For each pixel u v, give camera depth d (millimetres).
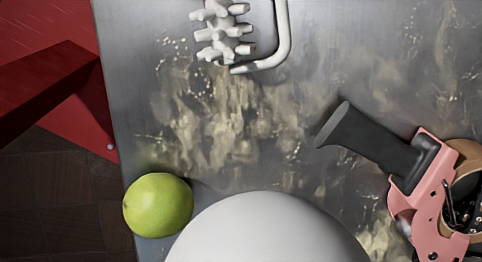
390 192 450
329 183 448
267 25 382
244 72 367
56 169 1354
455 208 457
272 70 398
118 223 1443
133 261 1507
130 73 391
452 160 374
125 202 384
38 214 1413
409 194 397
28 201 1391
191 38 382
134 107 404
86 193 1393
